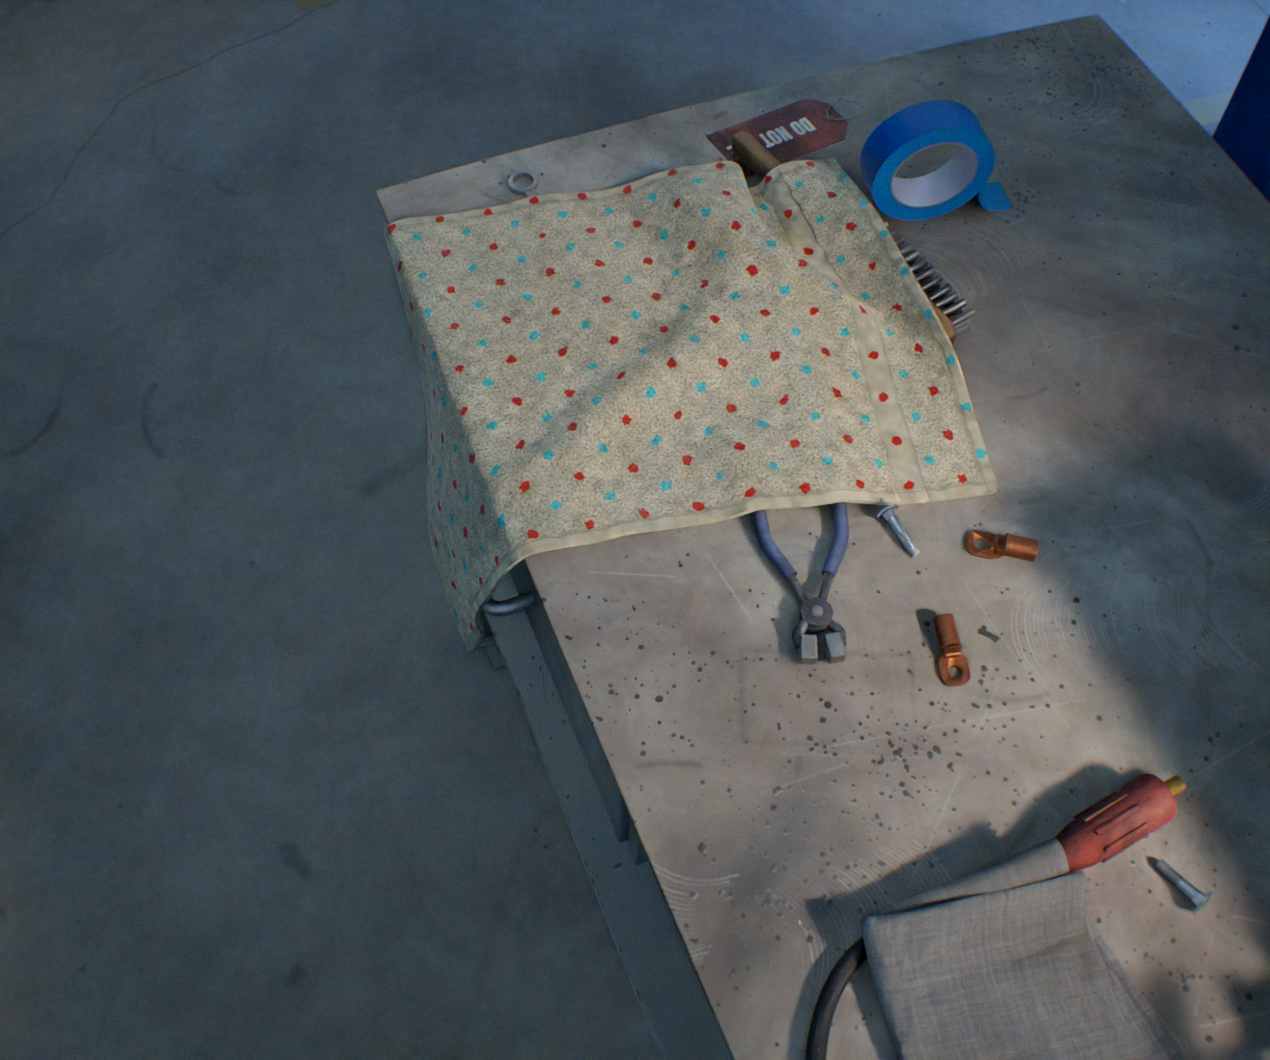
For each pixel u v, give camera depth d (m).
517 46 2.557
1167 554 0.953
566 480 0.973
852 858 0.837
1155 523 0.967
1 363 2.149
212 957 1.643
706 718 0.888
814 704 0.893
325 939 1.659
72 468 2.036
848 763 0.870
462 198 1.138
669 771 0.868
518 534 0.956
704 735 0.881
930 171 1.158
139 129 2.446
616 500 0.972
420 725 1.814
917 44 2.570
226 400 2.103
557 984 1.631
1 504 2.002
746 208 1.078
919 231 1.119
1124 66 1.244
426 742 1.802
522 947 1.656
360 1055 1.582
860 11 2.623
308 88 2.498
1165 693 0.895
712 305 1.051
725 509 0.965
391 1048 1.587
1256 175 1.217
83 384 2.123
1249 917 0.810
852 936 0.810
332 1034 1.595
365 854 1.719
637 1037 1.597
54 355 2.156
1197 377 1.040
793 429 0.997
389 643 1.879
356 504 2.000
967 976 0.787
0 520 1.986
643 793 0.860
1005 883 0.794
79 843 1.720
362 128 2.434
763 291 1.055
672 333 1.038
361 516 1.989
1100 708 0.889
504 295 1.074
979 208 1.135
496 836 1.733
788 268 1.051
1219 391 1.032
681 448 0.996
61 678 1.847
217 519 1.987
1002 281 1.090
